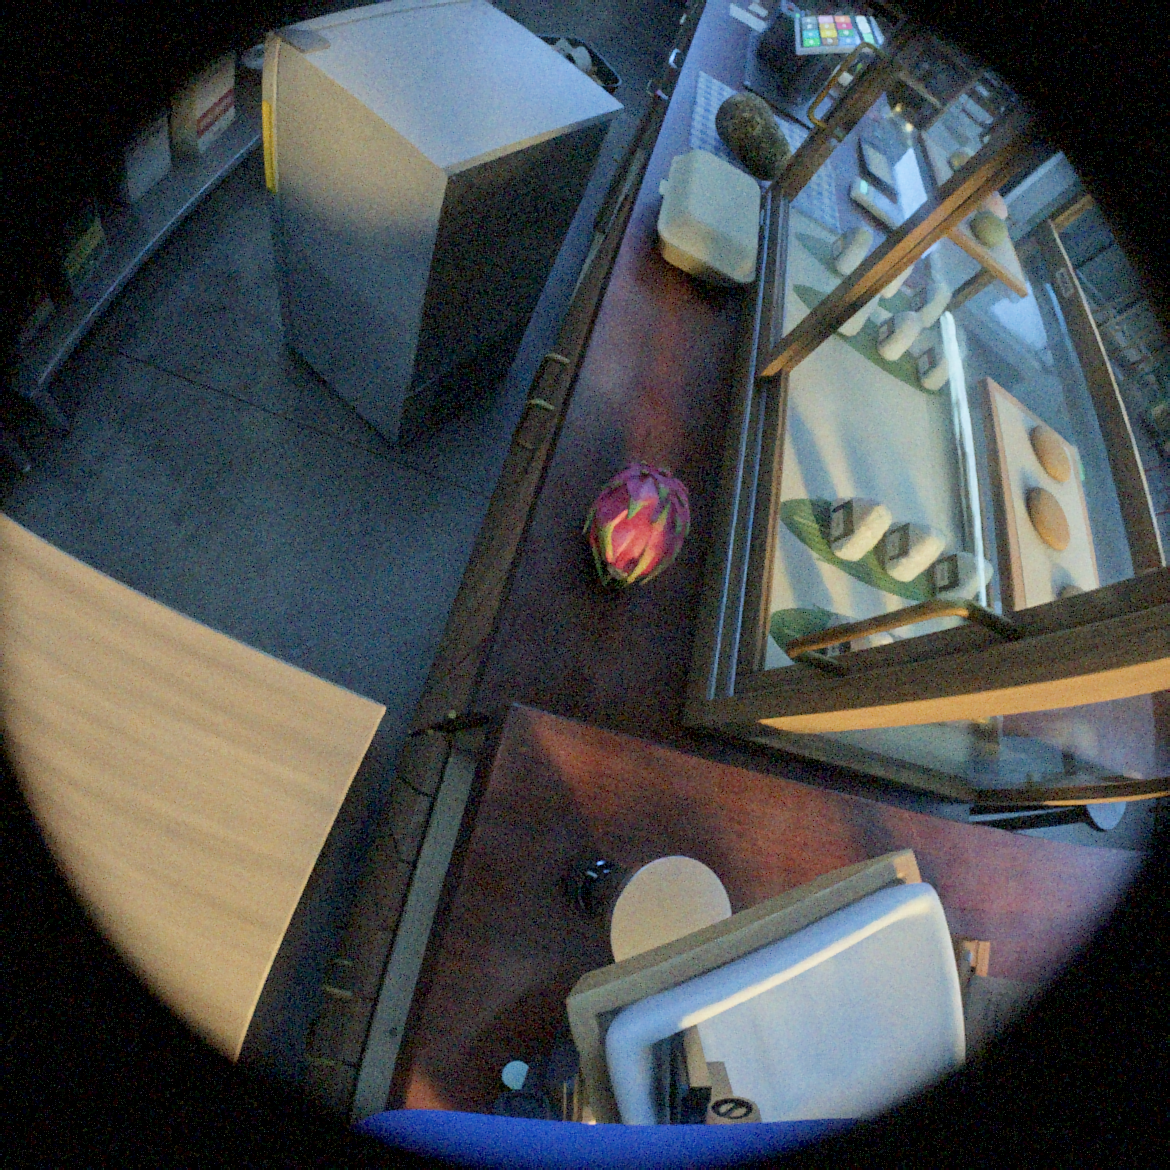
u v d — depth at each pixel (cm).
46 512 107.8
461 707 53.7
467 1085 25.0
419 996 27.8
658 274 72.8
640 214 76.0
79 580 25.9
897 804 59.5
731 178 74.9
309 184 91.8
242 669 28.0
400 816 71.7
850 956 16.7
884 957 16.1
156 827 24.0
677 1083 11.8
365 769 119.5
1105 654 20.8
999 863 44.5
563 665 49.7
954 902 41.1
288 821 26.6
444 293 102.6
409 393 125.2
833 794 39.9
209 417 130.0
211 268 142.2
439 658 106.6
